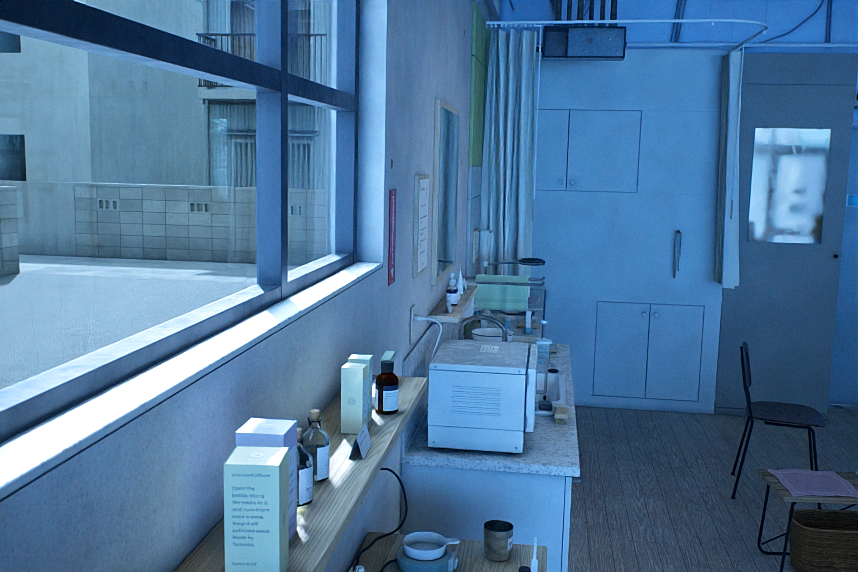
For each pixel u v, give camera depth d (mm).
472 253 4706
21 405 846
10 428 830
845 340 6464
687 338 6192
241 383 1253
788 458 5324
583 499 4600
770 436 5752
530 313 4645
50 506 776
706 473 5032
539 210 6218
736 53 5603
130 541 931
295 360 1519
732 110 5649
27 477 741
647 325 6219
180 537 1061
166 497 1017
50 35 891
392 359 1912
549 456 2724
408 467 2717
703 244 6091
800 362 6107
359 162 2255
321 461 1316
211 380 1139
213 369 1148
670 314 6186
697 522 4337
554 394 3761
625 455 5311
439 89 3244
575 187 6159
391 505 2572
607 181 6123
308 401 1614
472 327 4803
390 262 2372
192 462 1088
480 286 4297
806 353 6093
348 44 2178
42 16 854
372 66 2217
